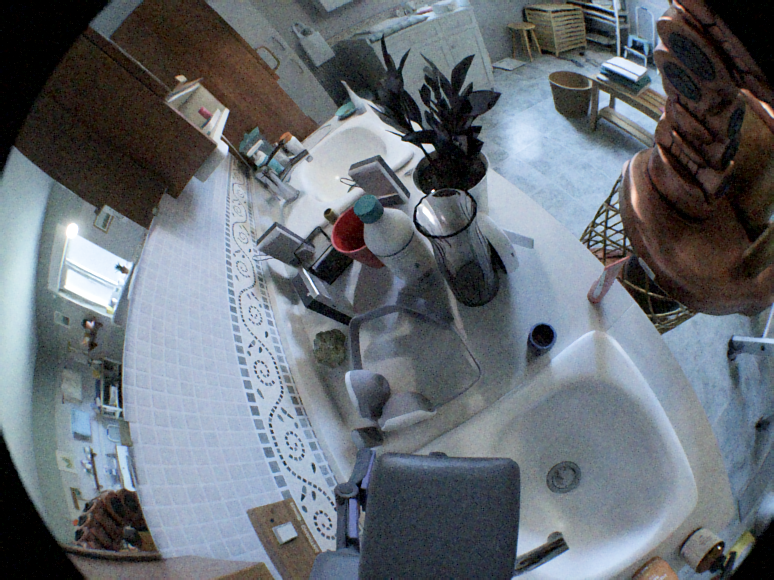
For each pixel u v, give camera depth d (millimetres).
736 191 178
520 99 1666
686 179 211
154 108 214
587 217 1197
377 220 310
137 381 169
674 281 272
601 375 297
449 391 394
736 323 625
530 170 1423
